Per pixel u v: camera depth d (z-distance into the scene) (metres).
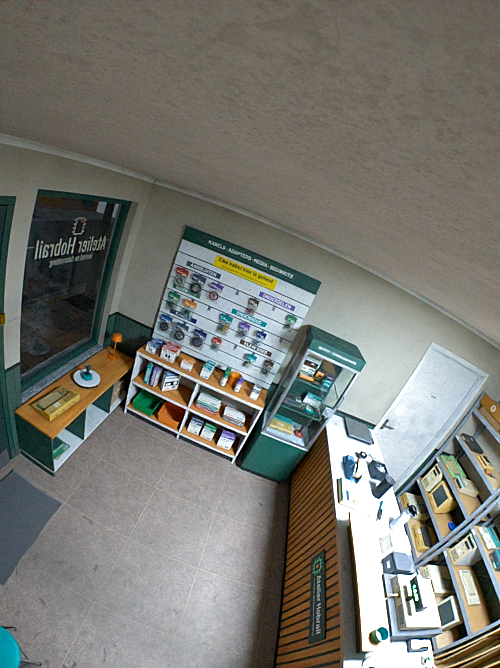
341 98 0.112
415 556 2.295
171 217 2.588
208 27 0.082
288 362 2.885
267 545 2.212
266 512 2.566
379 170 0.189
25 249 1.398
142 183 2.321
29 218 1.319
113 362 2.889
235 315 2.776
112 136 0.482
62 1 0.060
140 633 1.188
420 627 0.862
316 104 0.130
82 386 2.345
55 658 0.792
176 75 0.143
